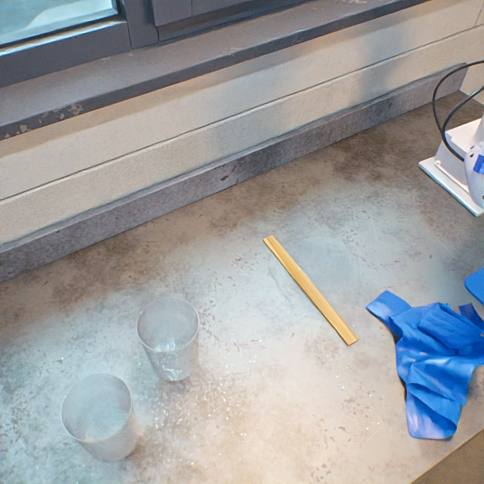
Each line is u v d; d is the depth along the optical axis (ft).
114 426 2.338
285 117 3.355
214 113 2.990
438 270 2.940
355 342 2.629
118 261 2.976
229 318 2.721
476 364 2.276
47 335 2.650
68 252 2.994
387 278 2.901
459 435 2.317
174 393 2.441
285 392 2.449
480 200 2.324
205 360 2.558
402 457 2.253
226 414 2.377
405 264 2.968
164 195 3.109
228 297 2.811
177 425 2.342
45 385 2.468
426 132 3.790
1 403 2.408
